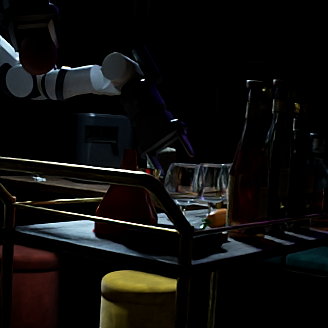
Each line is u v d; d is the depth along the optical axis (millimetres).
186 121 4323
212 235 1218
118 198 1316
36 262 2920
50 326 2992
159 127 1529
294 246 1351
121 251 1147
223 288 3584
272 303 3414
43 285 2947
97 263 4102
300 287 3324
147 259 1101
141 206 1317
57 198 4831
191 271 1066
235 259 1170
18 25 1363
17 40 1345
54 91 1664
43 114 5205
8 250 1311
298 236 1457
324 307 3248
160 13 4582
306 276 3272
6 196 1295
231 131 4243
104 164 3130
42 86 1675
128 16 4745
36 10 1368
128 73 1563
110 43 4758
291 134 4002
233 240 1347
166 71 4422
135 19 4631
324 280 3216
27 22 1391
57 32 1387
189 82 4313
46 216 5181
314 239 1430
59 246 1217
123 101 1568
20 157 5097
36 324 2939
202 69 4266
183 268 1059
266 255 1259
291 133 4002
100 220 1174
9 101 4977
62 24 5095
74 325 3342
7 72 1664
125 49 4759
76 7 5011
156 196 999
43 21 1407
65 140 5066
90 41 4597
